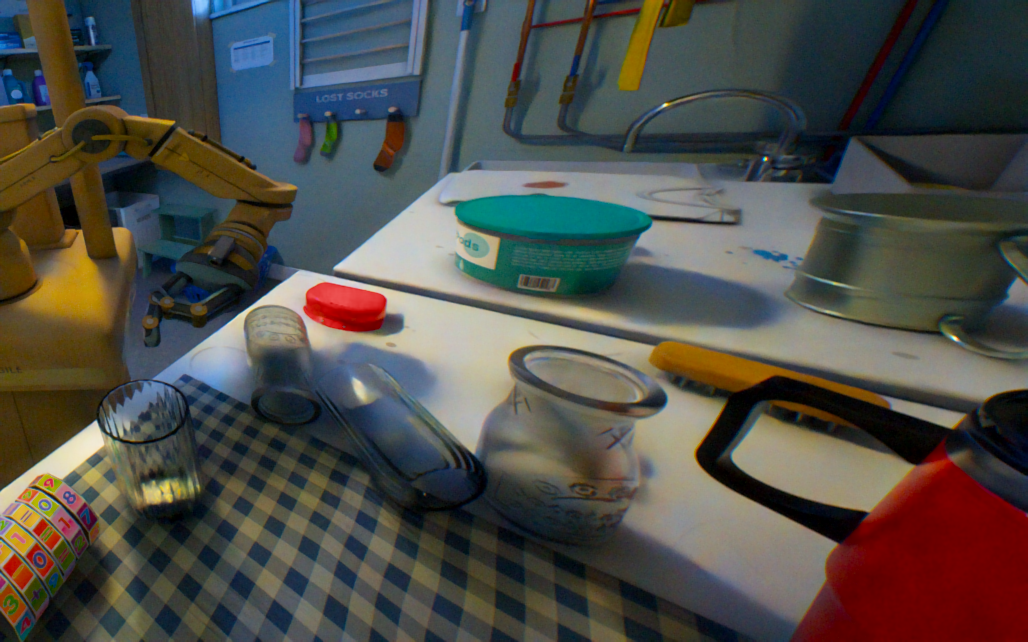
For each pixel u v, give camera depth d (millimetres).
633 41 816
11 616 216
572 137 1249
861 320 365
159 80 2207
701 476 269
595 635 205
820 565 219
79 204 654
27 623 222
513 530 255
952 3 823
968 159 542
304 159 1936
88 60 2717
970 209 330
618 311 429
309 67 1753
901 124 907
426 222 727
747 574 220
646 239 562
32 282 602
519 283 476
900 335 349
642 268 498
